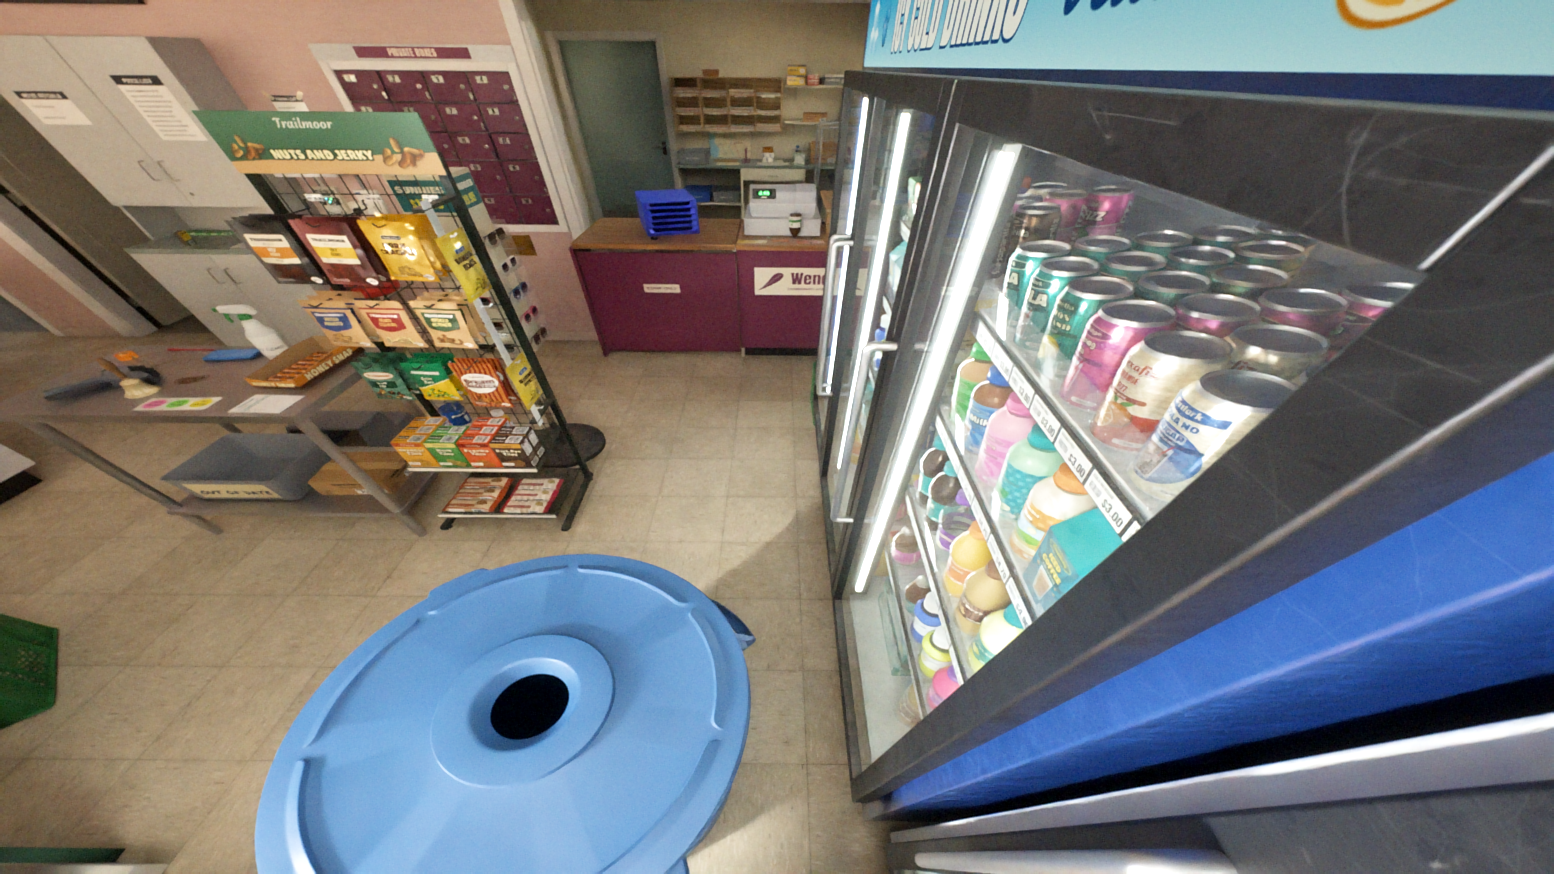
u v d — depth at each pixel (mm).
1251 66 257
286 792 718
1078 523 493
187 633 1723
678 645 906
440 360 1617
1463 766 221
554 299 3318
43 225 3244
